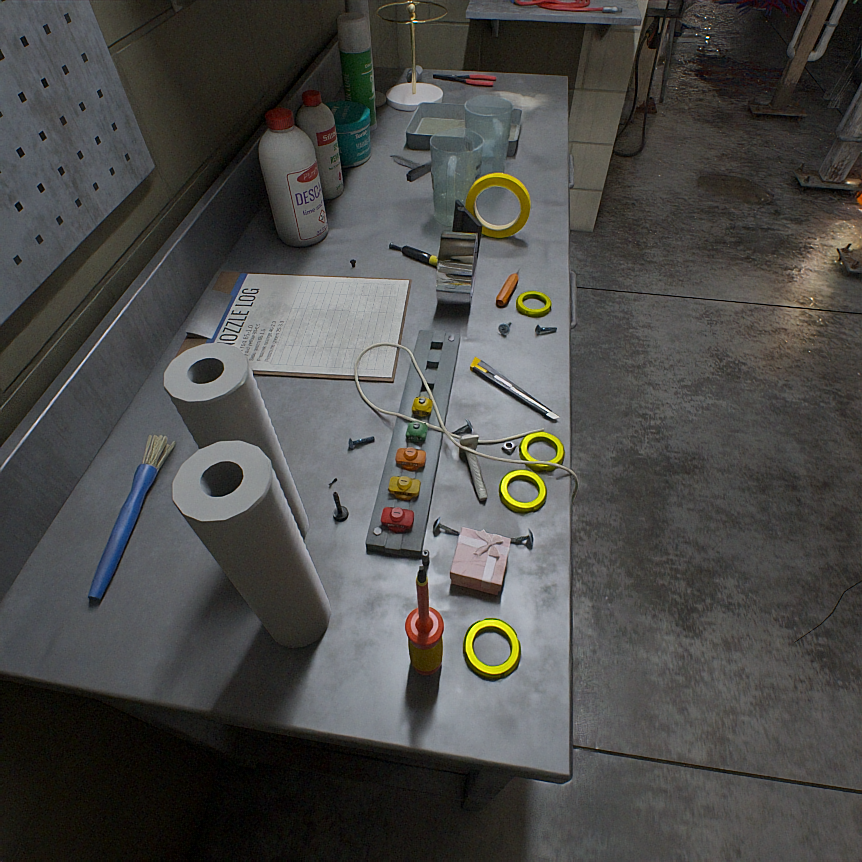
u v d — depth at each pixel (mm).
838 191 2803
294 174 842
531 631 530
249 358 766
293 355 769
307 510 617
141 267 770
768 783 1194
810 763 1217
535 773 457
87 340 652
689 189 2819
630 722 1276
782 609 1439
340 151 1092
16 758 641
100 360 656
